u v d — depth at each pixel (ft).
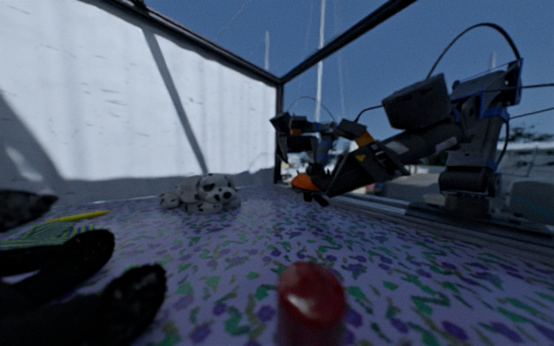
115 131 1.642
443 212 1.079
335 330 0.250
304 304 0.270
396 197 9.844
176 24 1.804
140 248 0.781
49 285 0.468
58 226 0.946
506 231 0.828
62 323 0.282
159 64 1.843
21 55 1.258
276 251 0.777
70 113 1.433
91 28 1.483
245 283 0.569
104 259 0.606
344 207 1.522
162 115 1.906
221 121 2.411
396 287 0.564
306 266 0.362
